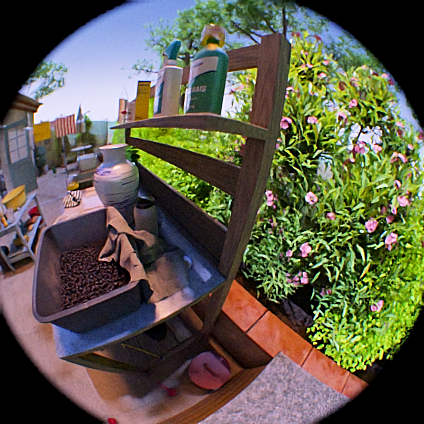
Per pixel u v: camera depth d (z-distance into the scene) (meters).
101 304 0.195
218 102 0.211
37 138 1.252
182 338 0.716
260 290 1.285
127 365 0.404
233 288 0.755
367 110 0.388
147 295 0.307
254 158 0.248
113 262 0.349
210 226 0.454
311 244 0.773
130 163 0.467
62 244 0.321
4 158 1.121
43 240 0.241
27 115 1.670
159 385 0.528
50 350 0.380
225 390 0.443
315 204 0.722
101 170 0.400
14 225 0.628
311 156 0.704
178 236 0.544
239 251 0.362
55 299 0.190
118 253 0.308
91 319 0.194
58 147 3.729
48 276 0.205
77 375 0.356
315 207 0.735
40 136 1.287
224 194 1.109
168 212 0.673
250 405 0.210
